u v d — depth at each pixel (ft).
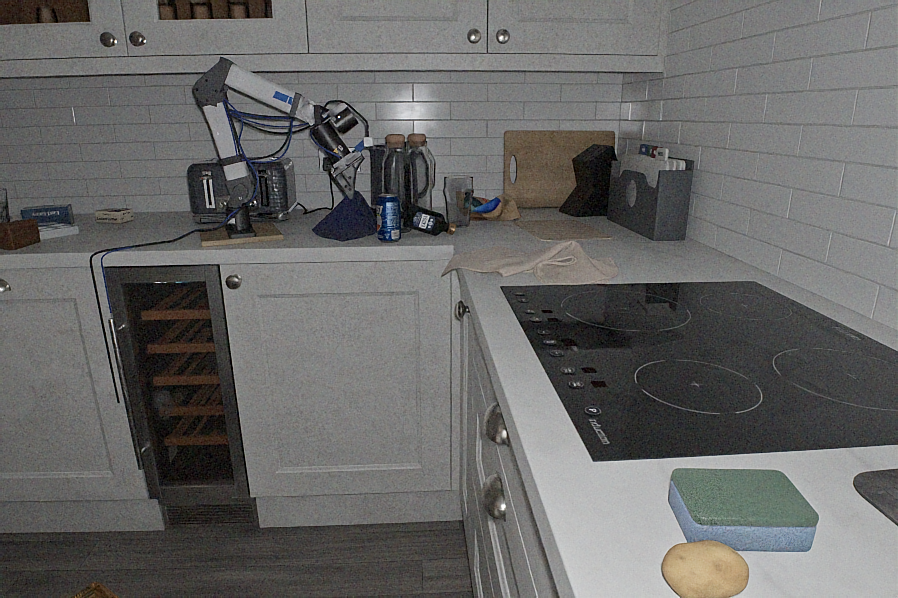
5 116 6.151
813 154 3.390
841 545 1.390
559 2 5.181
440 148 6.566
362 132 6.459
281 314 4.945
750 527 1.355
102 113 6.214
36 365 4.949
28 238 4.840
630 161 5.496
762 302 3.222
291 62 5.185
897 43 2.738
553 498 1.594
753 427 1.917
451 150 6.581
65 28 4.957
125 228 5.597
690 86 4.895
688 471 1.532
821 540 1.410
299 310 4.944
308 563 5.301
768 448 1.792
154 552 5.409
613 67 5.371
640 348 2.589
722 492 1.442
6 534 5.594
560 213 6.309
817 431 1.884
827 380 2.254
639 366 2.402
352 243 4.842
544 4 5.179
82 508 5.580
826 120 3.269
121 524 5.663
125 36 5.023
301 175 6.563
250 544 5.536
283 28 5.081
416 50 5.209
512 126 6.540
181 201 6.565
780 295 3.348
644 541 1.424
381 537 5.643
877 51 2.867
